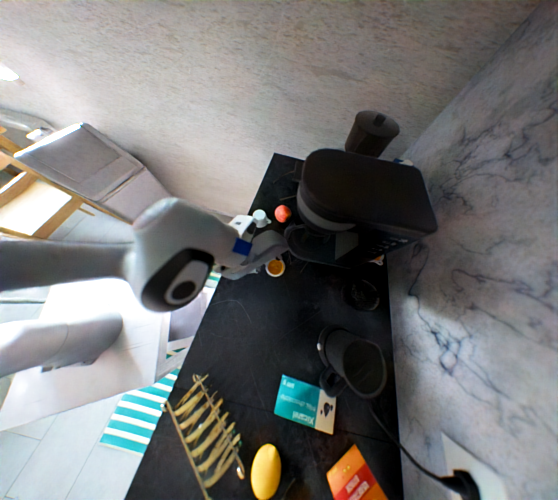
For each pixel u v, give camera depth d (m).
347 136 0.646
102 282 0.565
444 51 0.403
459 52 0.399
